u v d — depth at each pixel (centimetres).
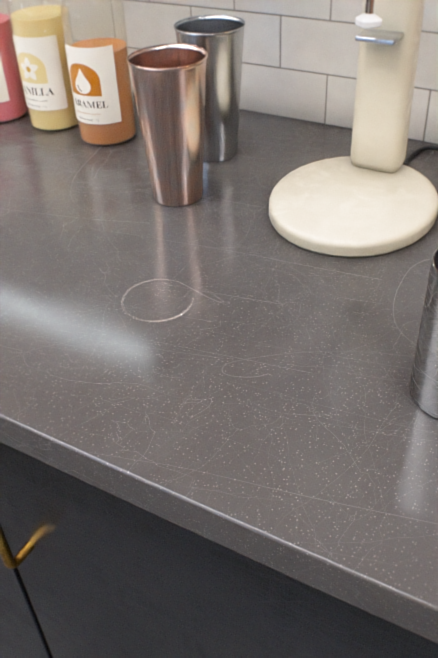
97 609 80.8
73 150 101.1
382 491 51.3
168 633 74.3
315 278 73.1
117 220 84.5
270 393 59.9
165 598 69.6
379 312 68.1
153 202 87.6
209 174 93.1
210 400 59.6
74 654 95.0
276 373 61.9
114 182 92.5
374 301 69.6
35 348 66.0
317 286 72.0
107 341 66.4
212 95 89.3
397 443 54.9
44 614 91.6
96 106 97.6
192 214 84.8
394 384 60.1
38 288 73.8
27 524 76.8
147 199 88.3
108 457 55.1
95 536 69.6
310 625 58.3
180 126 79.3
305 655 61.7
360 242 74.7
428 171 91.3
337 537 48.4
